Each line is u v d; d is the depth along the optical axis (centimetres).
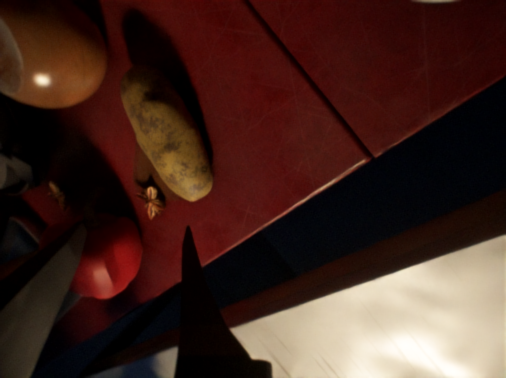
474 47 14.2
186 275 12.9
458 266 16.7
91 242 26.5
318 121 18.8
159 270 33.1
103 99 25.8
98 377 50.1
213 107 21.5
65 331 53.8
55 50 18.5
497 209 17.0
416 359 20.6
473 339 18.2
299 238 96.4
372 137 17.8
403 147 72.0
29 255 40.8
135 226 30.5
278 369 27.8
